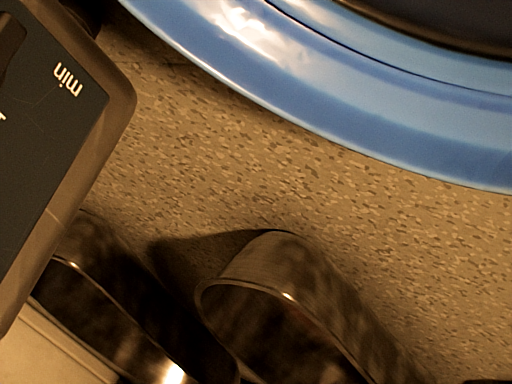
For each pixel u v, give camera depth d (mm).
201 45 259
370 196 359
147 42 333
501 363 441
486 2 239
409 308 433
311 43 266
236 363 614
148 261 535
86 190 316
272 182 384
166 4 255
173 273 534
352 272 426
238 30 263
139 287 523
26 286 302
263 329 488
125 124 326
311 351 511
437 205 343
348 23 261
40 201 298
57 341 769
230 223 438
